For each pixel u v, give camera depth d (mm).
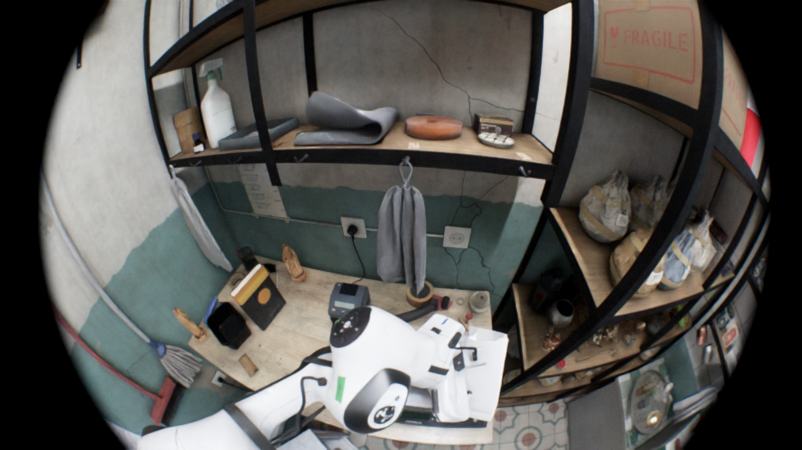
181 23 356
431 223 718
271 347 633
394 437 422
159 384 331
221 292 795
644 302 277
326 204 743
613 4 190
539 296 730
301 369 275
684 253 229
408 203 385
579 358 498
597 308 297
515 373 703
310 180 697
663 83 155
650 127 378
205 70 371
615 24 217
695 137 98
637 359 619
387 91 510
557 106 448
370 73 488
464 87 476
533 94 444
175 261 603
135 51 224
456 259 792
